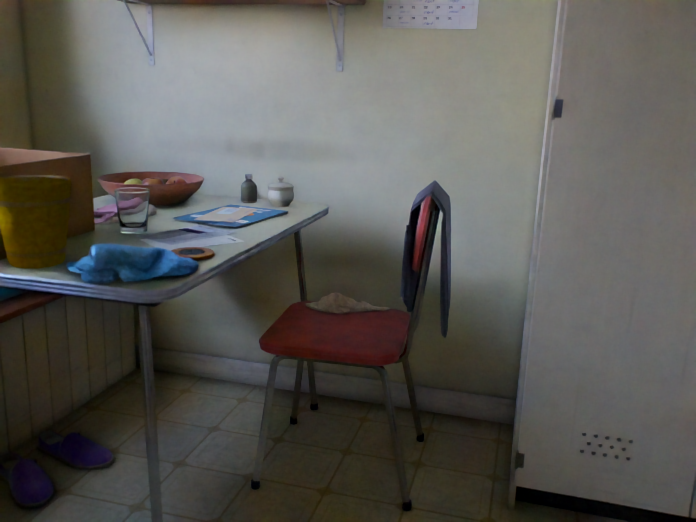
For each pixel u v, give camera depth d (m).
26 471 1.898
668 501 1.751
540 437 1.802
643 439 1.731
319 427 2.313
